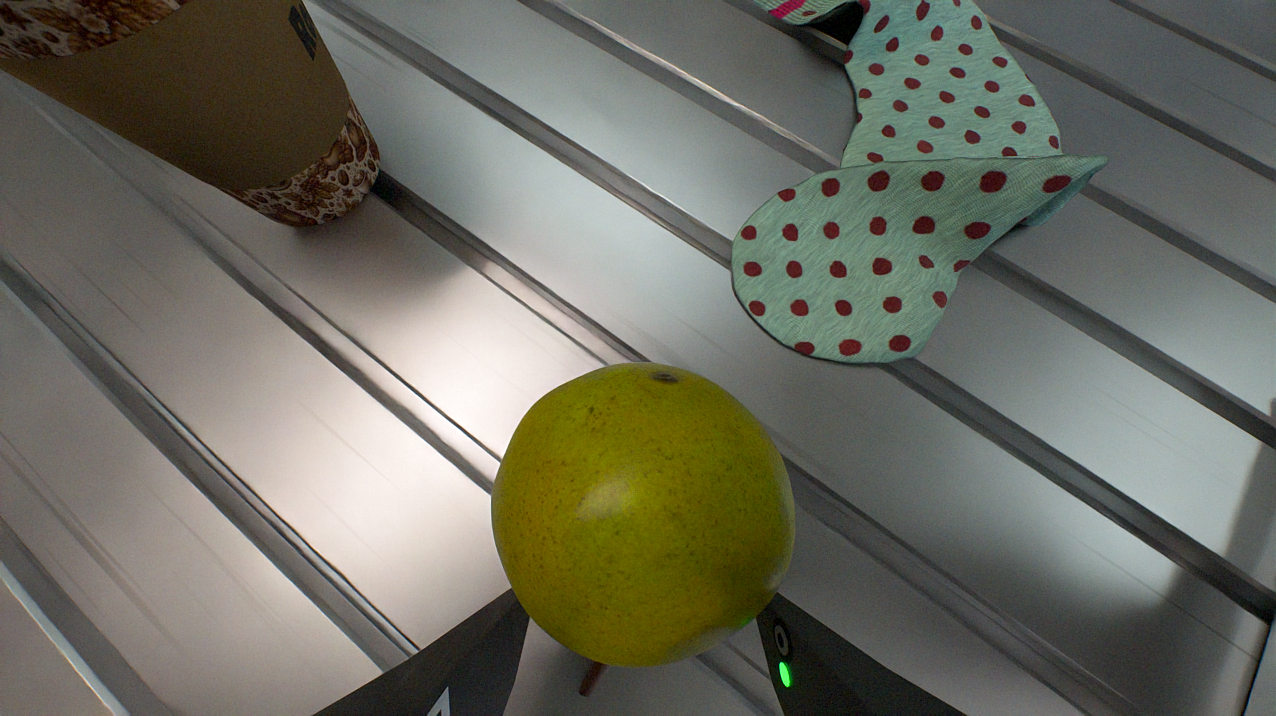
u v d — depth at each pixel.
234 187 0.136
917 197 0.148
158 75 0.097
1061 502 0.138
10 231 0.165
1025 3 0.197
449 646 0.081
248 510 0.145
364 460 0.142
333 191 0.154
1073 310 0.160
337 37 0.191
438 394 0.148
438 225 0.179
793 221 0.162
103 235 0.164
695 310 0.156
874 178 0.151
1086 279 0.160
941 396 0.157
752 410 0.146
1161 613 0.130
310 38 0.124
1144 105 0.185
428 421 0.157
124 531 0.136
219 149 0.120
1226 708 0.123
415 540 0.135
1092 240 0.164
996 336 0.153
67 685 0.124
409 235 0.164
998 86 0.181
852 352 0.148
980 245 0.145
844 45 0.190
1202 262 0.162
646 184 0.170
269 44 0.110
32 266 0.161
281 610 0.130
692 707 0.124
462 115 0.179
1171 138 0.177
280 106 0.120
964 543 0.135
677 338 0.153
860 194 0.155
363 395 0.148
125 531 0.136
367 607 0.141
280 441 0.144
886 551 0.146
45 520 0.137
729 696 0.124
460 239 0.177
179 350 0.152
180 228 0.167
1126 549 0.135
